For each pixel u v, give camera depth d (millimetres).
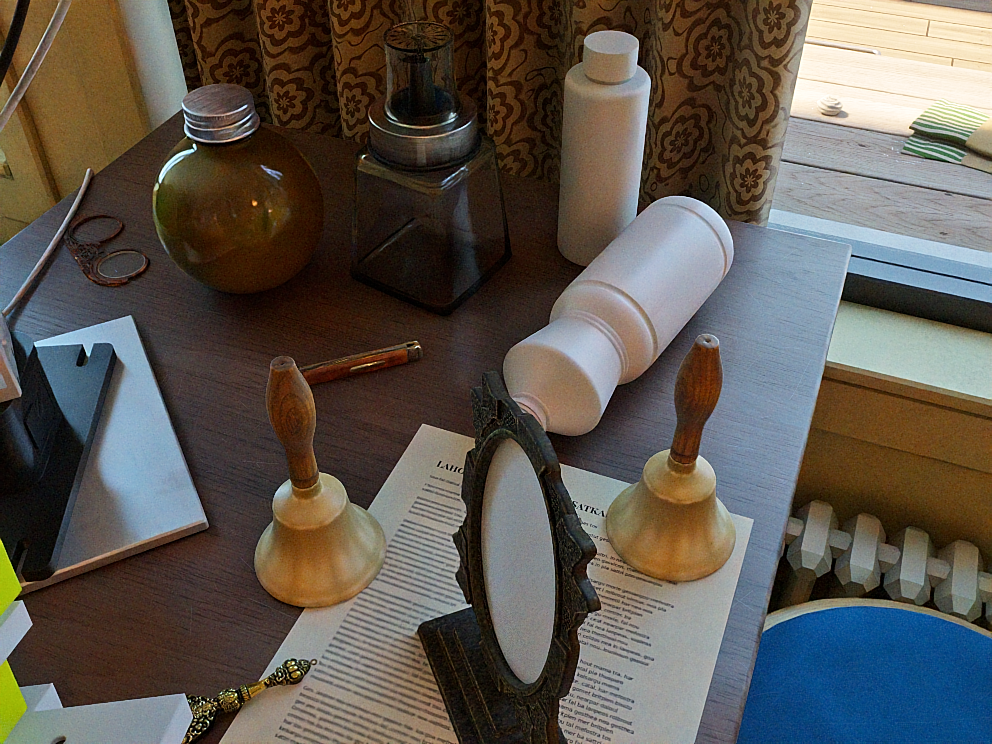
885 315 1062
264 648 576
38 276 840
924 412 1004
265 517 647
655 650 574
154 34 1139
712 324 790
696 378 536
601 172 779
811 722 814
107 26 1085
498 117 1024
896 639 873
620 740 533
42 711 199
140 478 658
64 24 1101
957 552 1038
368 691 555
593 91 739
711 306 807
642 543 612
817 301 811
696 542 605
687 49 912
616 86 744
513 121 1041
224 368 754
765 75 868
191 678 562
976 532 1085
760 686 842
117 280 832
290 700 551
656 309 696
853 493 1117
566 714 545
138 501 643
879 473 1084
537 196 929
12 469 623
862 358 1012
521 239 878
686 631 583
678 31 892
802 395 730
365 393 733
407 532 638
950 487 1059
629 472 675
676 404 558
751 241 874
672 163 993
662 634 581
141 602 600
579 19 926
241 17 1100
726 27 914
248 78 1147
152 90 1160
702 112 974
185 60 1153
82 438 671
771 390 734
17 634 198
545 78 1036
